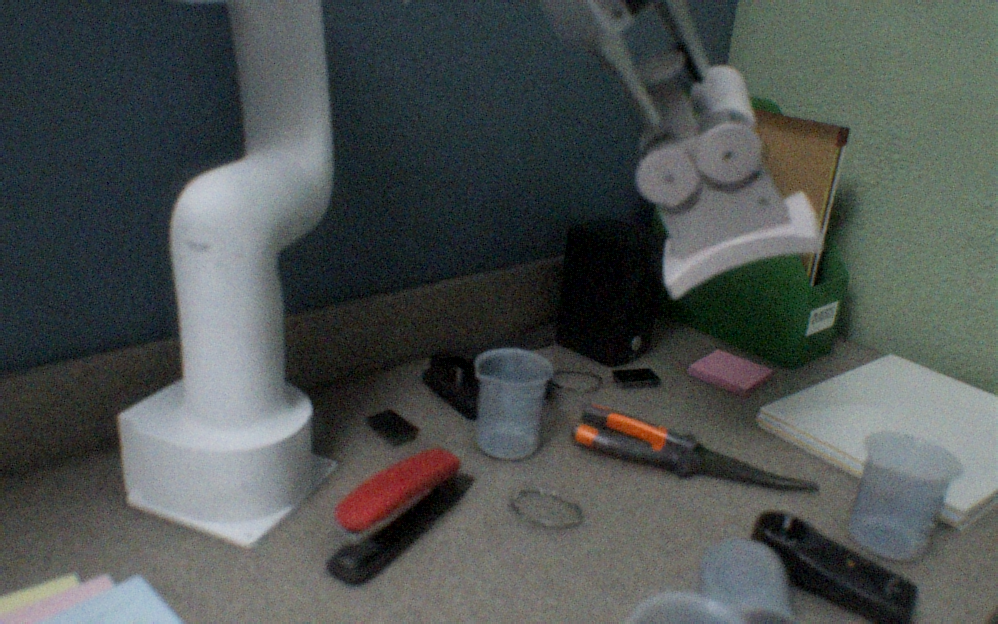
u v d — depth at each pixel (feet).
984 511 2.484
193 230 1.924
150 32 2.227
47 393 2.306
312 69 2.215
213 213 1.915
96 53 2.158
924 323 3.439
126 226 2.358
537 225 3.461
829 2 3.502
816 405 2.928
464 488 2.412
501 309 3.394
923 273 3.405
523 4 3.021
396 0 2.677
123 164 2.296
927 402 3.016
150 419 2.182
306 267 2.794
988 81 3.092
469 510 2.315
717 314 3.582
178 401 2.281
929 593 2.129
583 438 2.598
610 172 3.651
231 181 1.963
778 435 2.839
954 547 2.320
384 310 2.993
